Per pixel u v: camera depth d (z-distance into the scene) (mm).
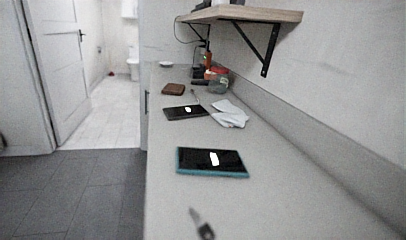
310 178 344
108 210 1113
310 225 259
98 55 3382
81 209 1108
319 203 294
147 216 256
